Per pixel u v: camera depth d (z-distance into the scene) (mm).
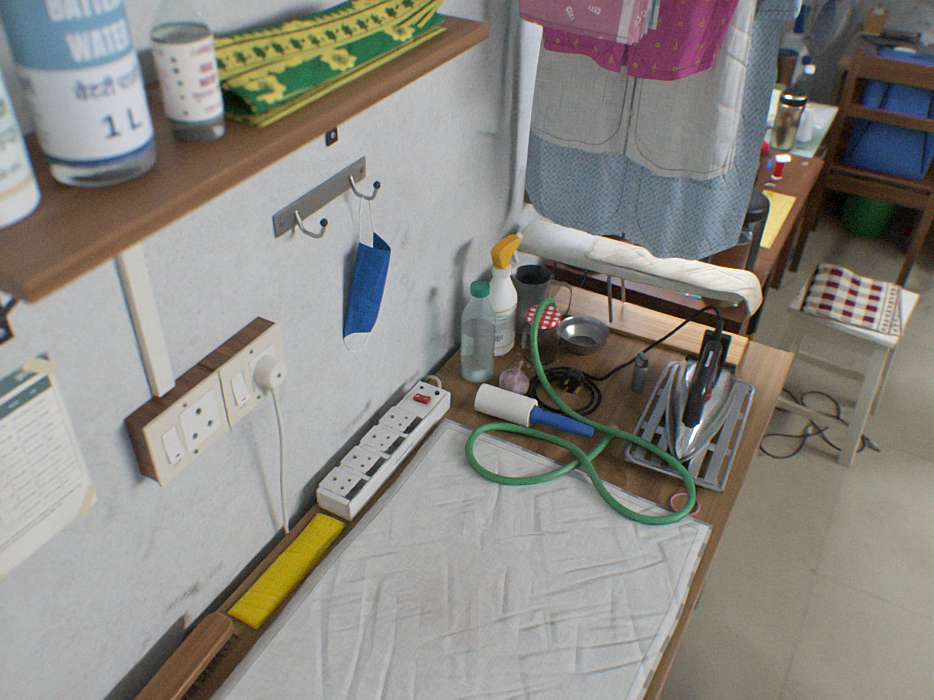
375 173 1230
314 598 1182
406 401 1483
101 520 951
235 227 995
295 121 749
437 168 1394
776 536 2303
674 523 1301
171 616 1130
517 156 1675
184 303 959
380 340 1408
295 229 1101
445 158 1408
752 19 1253
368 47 856
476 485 1356
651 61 1284
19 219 601
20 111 708
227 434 1111
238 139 717
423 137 1321
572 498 1338
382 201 1272
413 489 1347
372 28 880
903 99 2910
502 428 1466
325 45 828
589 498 1338
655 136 1406
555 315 1590
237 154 694
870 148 3048
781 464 2520
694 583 1235
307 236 1130
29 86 598
